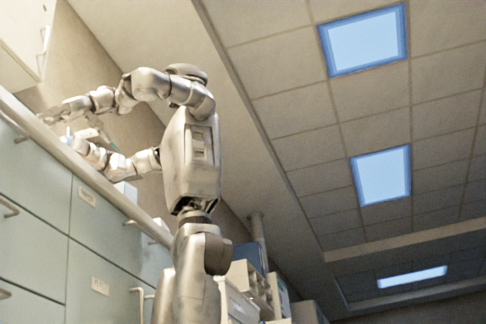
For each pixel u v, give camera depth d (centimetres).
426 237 654.0
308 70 360.5
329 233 631.2
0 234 89.5
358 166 489.5
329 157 469.4
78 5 268.9
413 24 329.8
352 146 456.8
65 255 108.4
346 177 507.1
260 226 513.9
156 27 289.8
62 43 250.0
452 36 343.1
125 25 285.7
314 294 810.7
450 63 368.4
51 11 180.2
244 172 445.6
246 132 392.5
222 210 473.5
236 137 397.0
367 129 435.0
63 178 115.1
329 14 315.7
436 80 384.8
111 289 124.1
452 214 624.2
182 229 127.3
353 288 863.1
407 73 374.0
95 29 285.4
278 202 504.2
